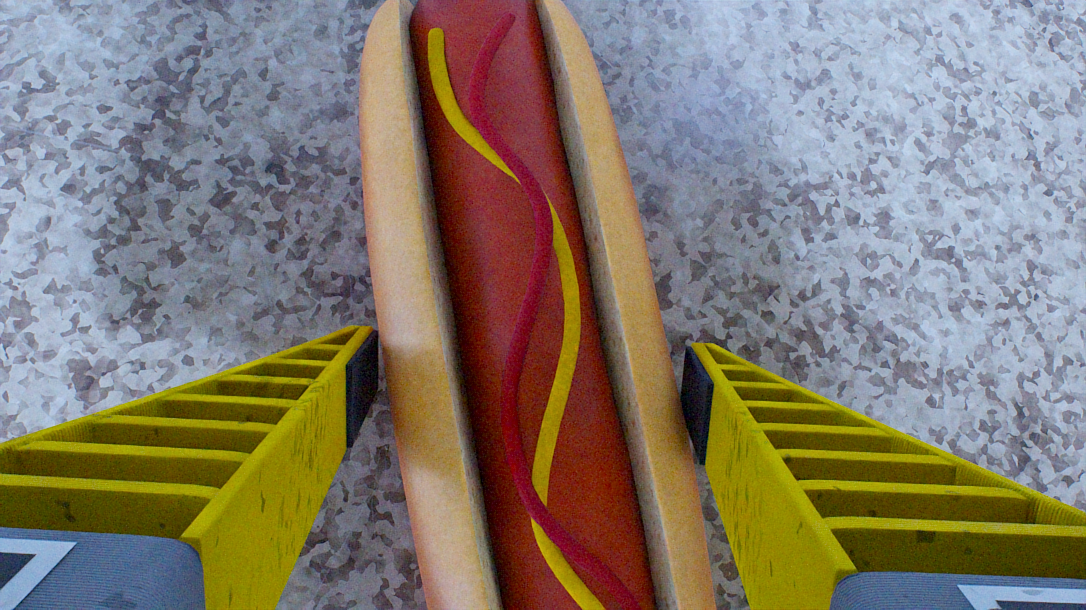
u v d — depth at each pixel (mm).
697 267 178
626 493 136
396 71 146
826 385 175
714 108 188
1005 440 177
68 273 160
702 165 184
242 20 177
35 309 157
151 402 111
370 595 153
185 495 86
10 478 87
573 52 152
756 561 104
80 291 159
